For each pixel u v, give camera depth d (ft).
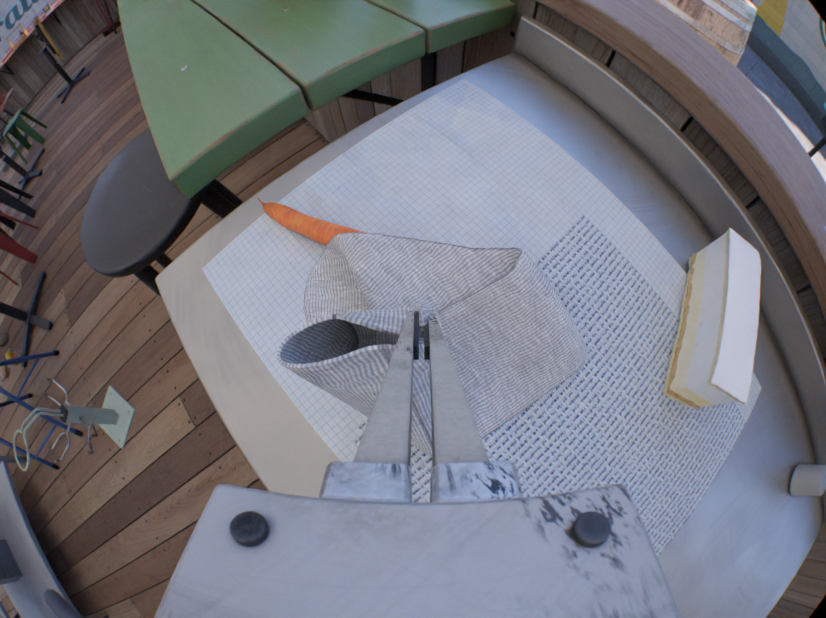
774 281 0.629
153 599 2.909
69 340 3.969
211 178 0.837
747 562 0.511
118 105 5.432
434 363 0.374
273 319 0.796
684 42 0.636
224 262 0.842
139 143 1.706
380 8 0.890
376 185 0.875
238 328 0.795
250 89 0.802
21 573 2.051
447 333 0.715
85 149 5.149
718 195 0.699
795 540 0.469
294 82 0.826
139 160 1.668
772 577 0.446
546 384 0.704
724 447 0.644
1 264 4.635
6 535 2.274
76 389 3.756
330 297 0.788
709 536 0.576
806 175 0.503
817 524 0.447
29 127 4.926
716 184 0.685
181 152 0.757
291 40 0.860
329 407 0.740
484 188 0.860
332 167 0.898
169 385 3.734
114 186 1.634
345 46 0.828
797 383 0.632
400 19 0.861
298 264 0.828
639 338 0.742
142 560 3.089
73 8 5.494
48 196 4.930
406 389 0.328
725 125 0.581
